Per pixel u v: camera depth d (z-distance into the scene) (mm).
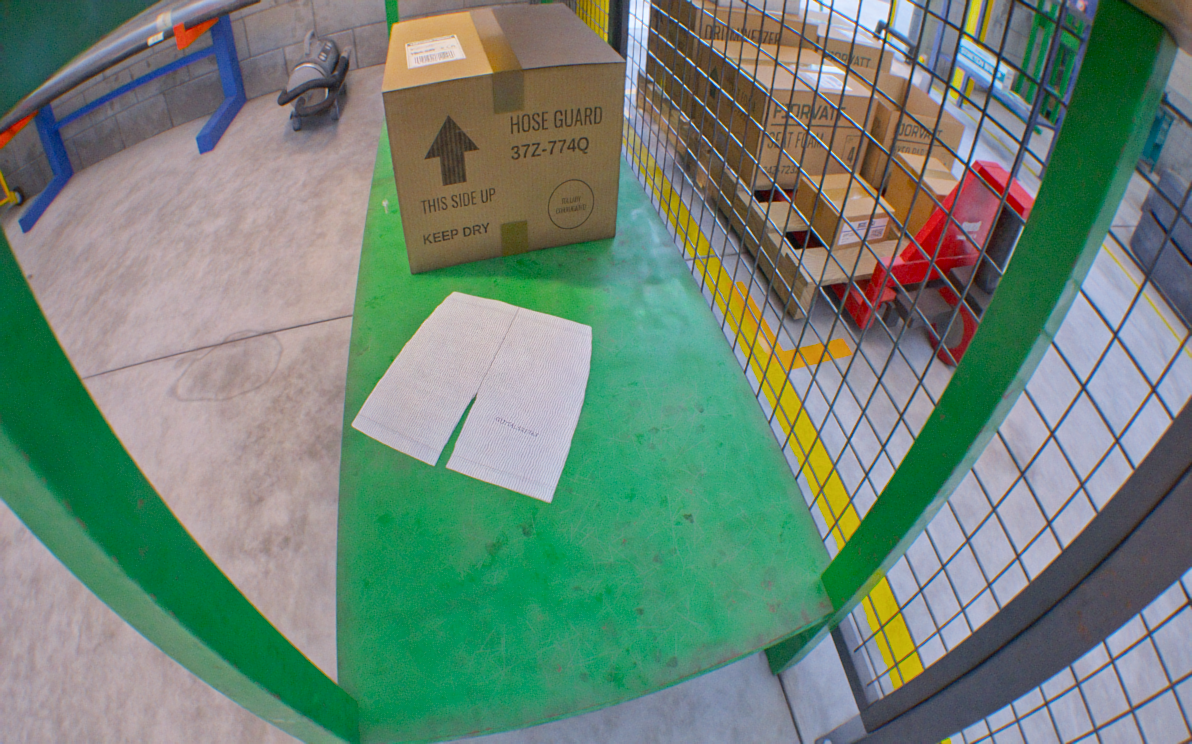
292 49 2206
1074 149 190
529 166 839
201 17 1608
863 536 469
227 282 1270
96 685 557
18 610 586
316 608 736
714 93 1413
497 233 903
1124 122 148
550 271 910
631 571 571
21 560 658
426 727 452
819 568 561
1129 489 200
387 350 786
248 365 1071
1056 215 216
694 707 659
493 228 894
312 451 932
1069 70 2656
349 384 741
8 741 414
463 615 534
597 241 969
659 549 588
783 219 1244
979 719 329
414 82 714
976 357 308
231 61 2039
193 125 2157
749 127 1274
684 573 568
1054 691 545
